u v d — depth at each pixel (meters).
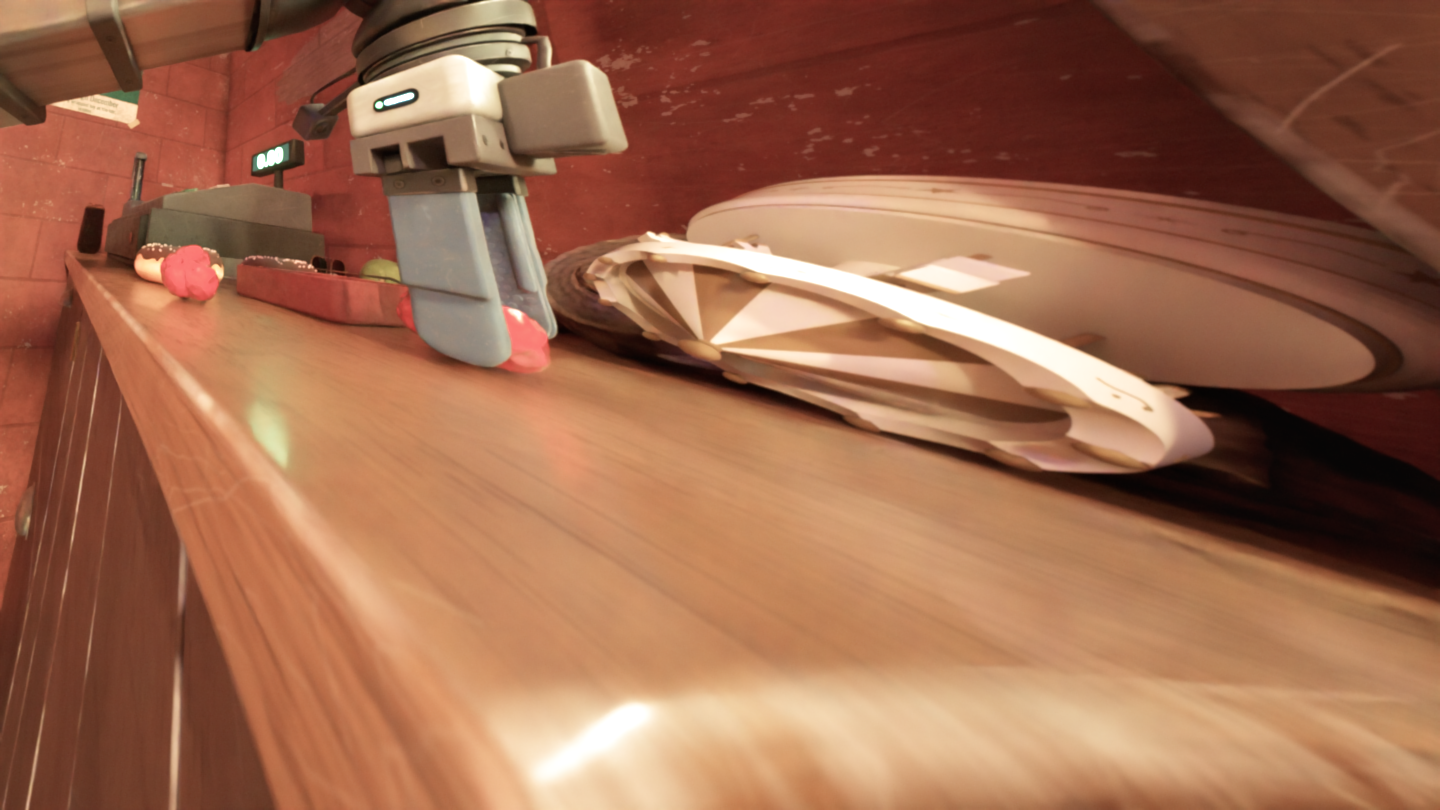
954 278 0.183
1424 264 0.178
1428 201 0.151
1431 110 0.153
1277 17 0.163
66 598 0.262
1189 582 0.112
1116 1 0.174
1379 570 0.172
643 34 0.425
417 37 0.154
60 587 0.286
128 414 0.203
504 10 0.143
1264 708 0.072
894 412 0.200
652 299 0.230
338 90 0.839
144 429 0.111
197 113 1.381
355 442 0.069
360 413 0.083
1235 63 0.164
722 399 0.195
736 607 0.054
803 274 0.189
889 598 0.067
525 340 0.140
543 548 0.053
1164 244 0.183
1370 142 0.155
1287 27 0.162
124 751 0.138
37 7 0.167
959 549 0.093
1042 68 0.305
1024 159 0.301
